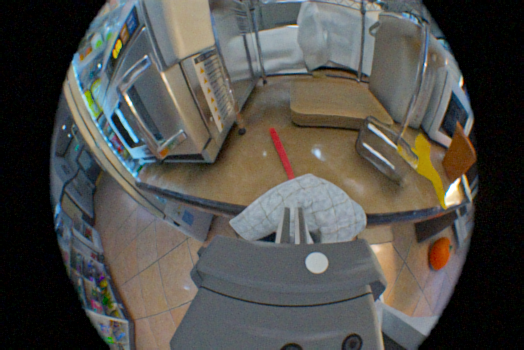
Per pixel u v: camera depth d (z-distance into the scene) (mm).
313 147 263
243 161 277
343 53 464
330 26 386
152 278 714
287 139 291
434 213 98
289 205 183
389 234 601
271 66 577
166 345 332
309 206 173
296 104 318
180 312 566
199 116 209
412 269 371
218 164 287
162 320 486
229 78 229
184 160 291
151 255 851
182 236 948
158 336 366
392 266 486
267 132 318
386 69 217
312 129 296
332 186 185
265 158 270
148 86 125
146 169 363
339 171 219
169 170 319
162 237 959
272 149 281
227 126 307
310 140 276
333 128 287
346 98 313
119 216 1226
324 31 417
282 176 238
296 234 83
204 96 212
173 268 783
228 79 229
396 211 146
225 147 316
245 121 367
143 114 202
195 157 274
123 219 1173
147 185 310
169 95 139
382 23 133
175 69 135
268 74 620
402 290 335
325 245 56
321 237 180
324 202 173
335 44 448
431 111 146
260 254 57
